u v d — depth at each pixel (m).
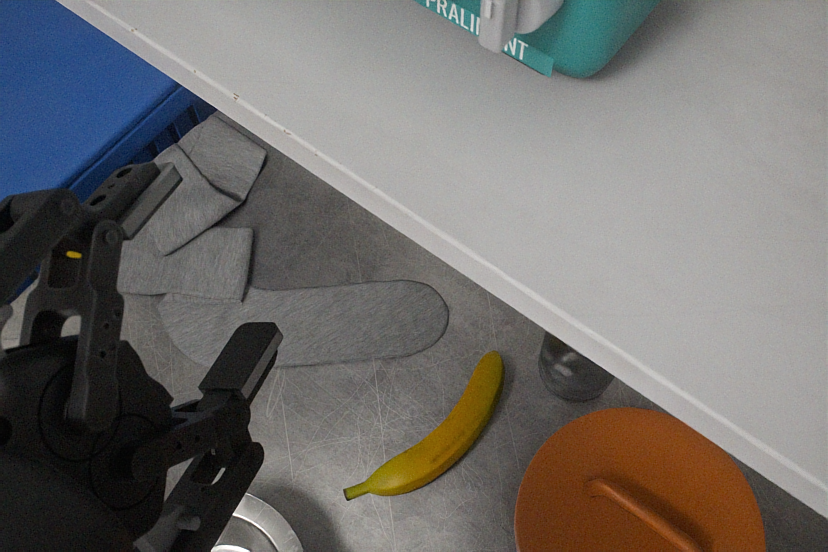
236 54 0.332
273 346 0.350
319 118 0.317
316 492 0.692
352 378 0.736
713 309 0.279
